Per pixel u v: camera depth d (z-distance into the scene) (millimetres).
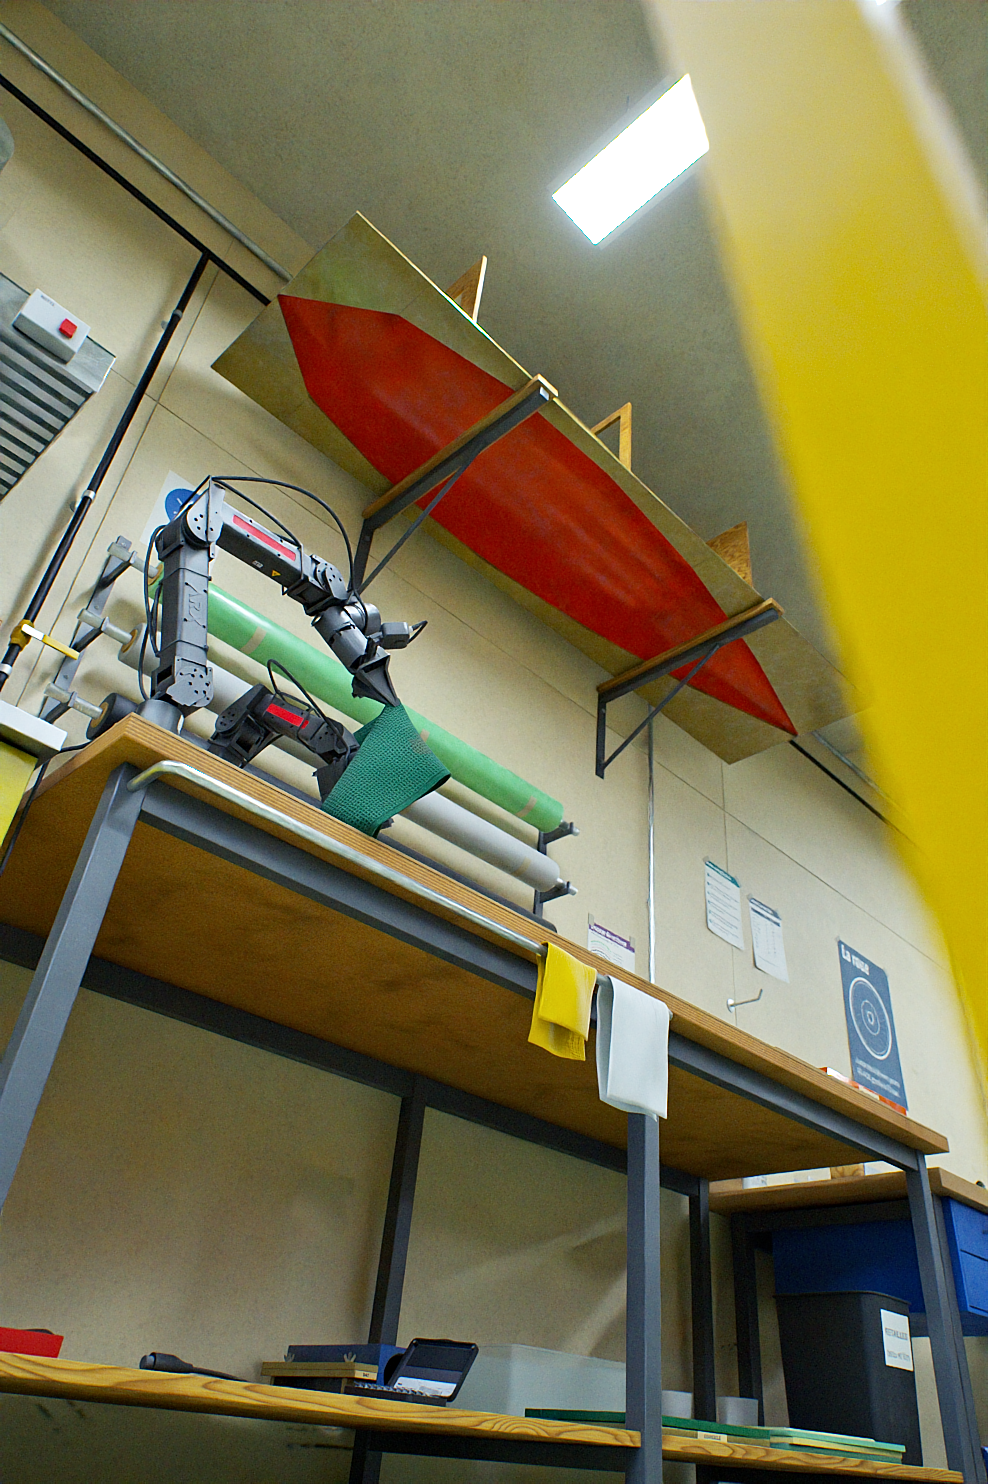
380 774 1524
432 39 2770
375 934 1646
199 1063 1950
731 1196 2837
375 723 1621
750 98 129
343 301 2409
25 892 1609
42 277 2403
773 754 4381
